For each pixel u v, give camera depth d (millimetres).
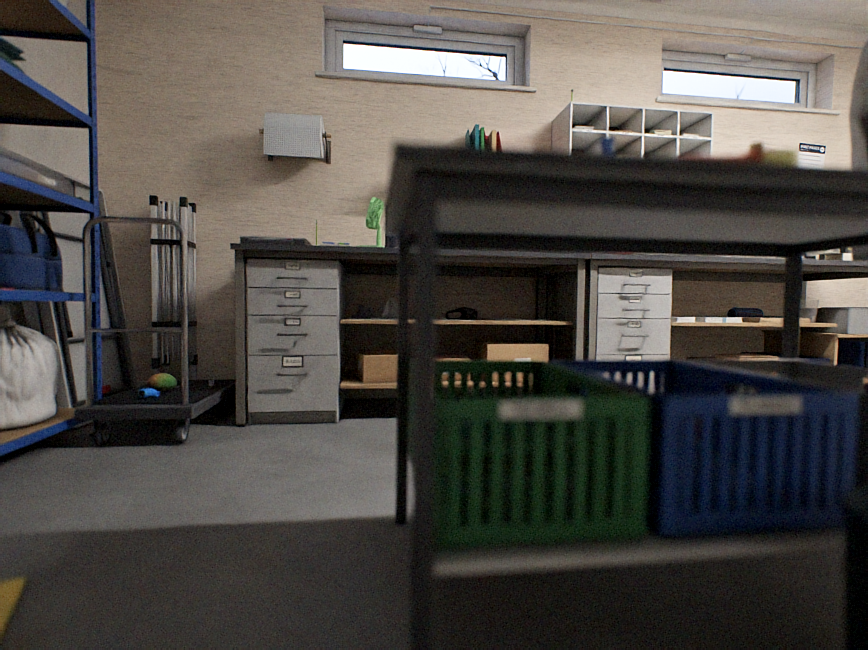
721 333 3269
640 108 2804
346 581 991
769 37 3222
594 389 927
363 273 2854
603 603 928
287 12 2804
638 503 760
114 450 1851
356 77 2846
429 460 684
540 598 941
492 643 814
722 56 3323
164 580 987
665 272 2487
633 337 2479
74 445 1909
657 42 3117
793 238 1265
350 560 1073
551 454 938
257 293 2218
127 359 2696
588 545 757
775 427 793
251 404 2236
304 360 2260
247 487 1493
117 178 2720
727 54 3297
